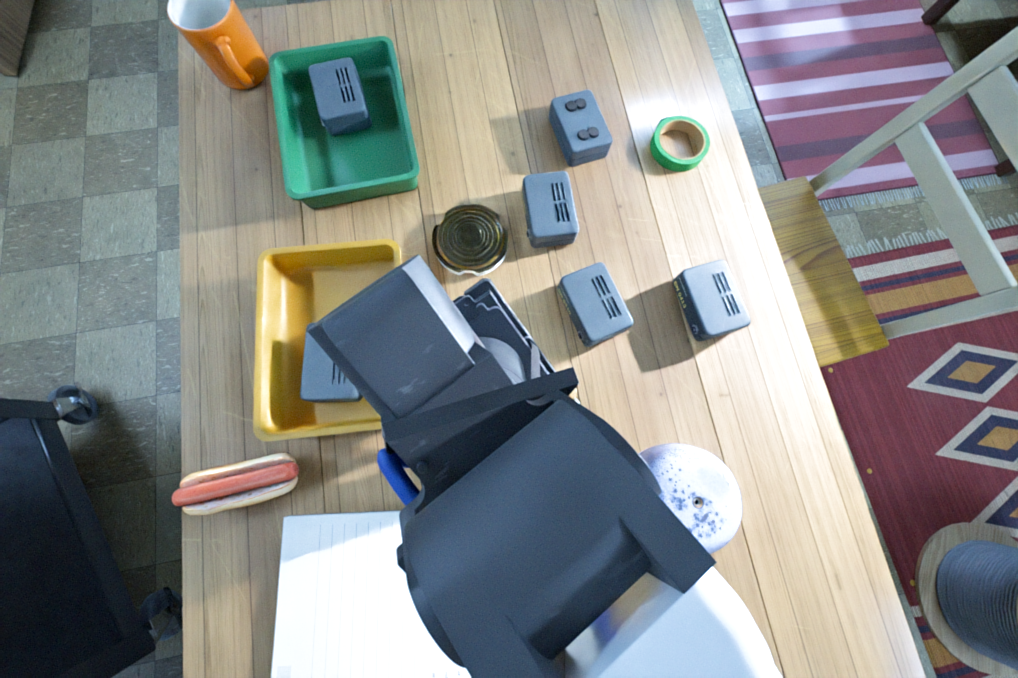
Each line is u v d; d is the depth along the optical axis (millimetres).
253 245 561
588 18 667
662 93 640
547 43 653
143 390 1229
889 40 1618
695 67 653
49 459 991
